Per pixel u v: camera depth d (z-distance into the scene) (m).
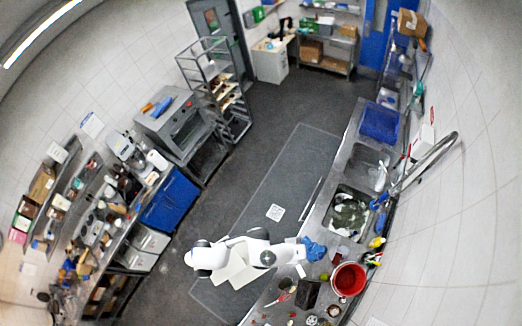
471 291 0.208
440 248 0.480
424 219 0.723
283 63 3.411
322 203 1.466
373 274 1.016
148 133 2.029
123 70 1.615
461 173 0.513
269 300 1.157
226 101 2.499
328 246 1.284
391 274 0.781
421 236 0.679
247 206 2.511
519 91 0.162
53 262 1.309
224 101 2.511
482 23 0.296
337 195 1.613
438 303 0.317
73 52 1.054
